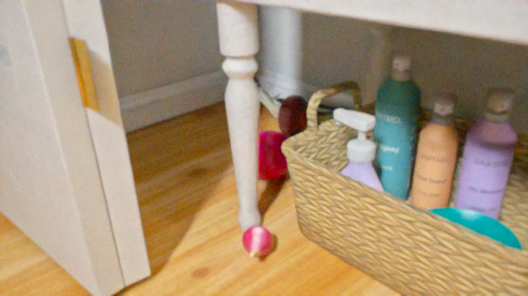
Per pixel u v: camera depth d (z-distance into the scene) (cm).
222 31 48.3
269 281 52.0
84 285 49.9
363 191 45.7
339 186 48.8
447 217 53.0
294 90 92.5
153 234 60.7
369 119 51.0
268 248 54.2
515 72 60.9
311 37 85.7
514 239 47.9
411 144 58.6
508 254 36.2
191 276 53.3
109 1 79.9
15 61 39.9
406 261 45.9
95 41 39.2
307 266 53.9
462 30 28.6
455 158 55.0
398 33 71.9
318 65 86.7
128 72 86.4
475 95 65.9
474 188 51.5
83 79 39.0
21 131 45.7
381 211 45.5
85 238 44.7
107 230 46.3
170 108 94.0
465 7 27.9
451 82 68.0
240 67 49.5
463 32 28.6
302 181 53.4
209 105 101.1
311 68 88.3
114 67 84.3
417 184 57.5
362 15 33.6
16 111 44.6
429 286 44.9
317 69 87.2
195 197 68.2
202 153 80.8
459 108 68.4
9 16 37.3
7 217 62.9
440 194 56.5
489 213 52.2
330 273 52.7
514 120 63.0
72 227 45.6
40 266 56.0
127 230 47.8
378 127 58.6
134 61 86.5
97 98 38.8
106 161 43.7
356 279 51.7
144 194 69.6
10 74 42.0
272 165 67.1
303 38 87.3
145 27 85.8
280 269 53.6
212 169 75.5
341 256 53.9
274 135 68.3
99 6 38.4
